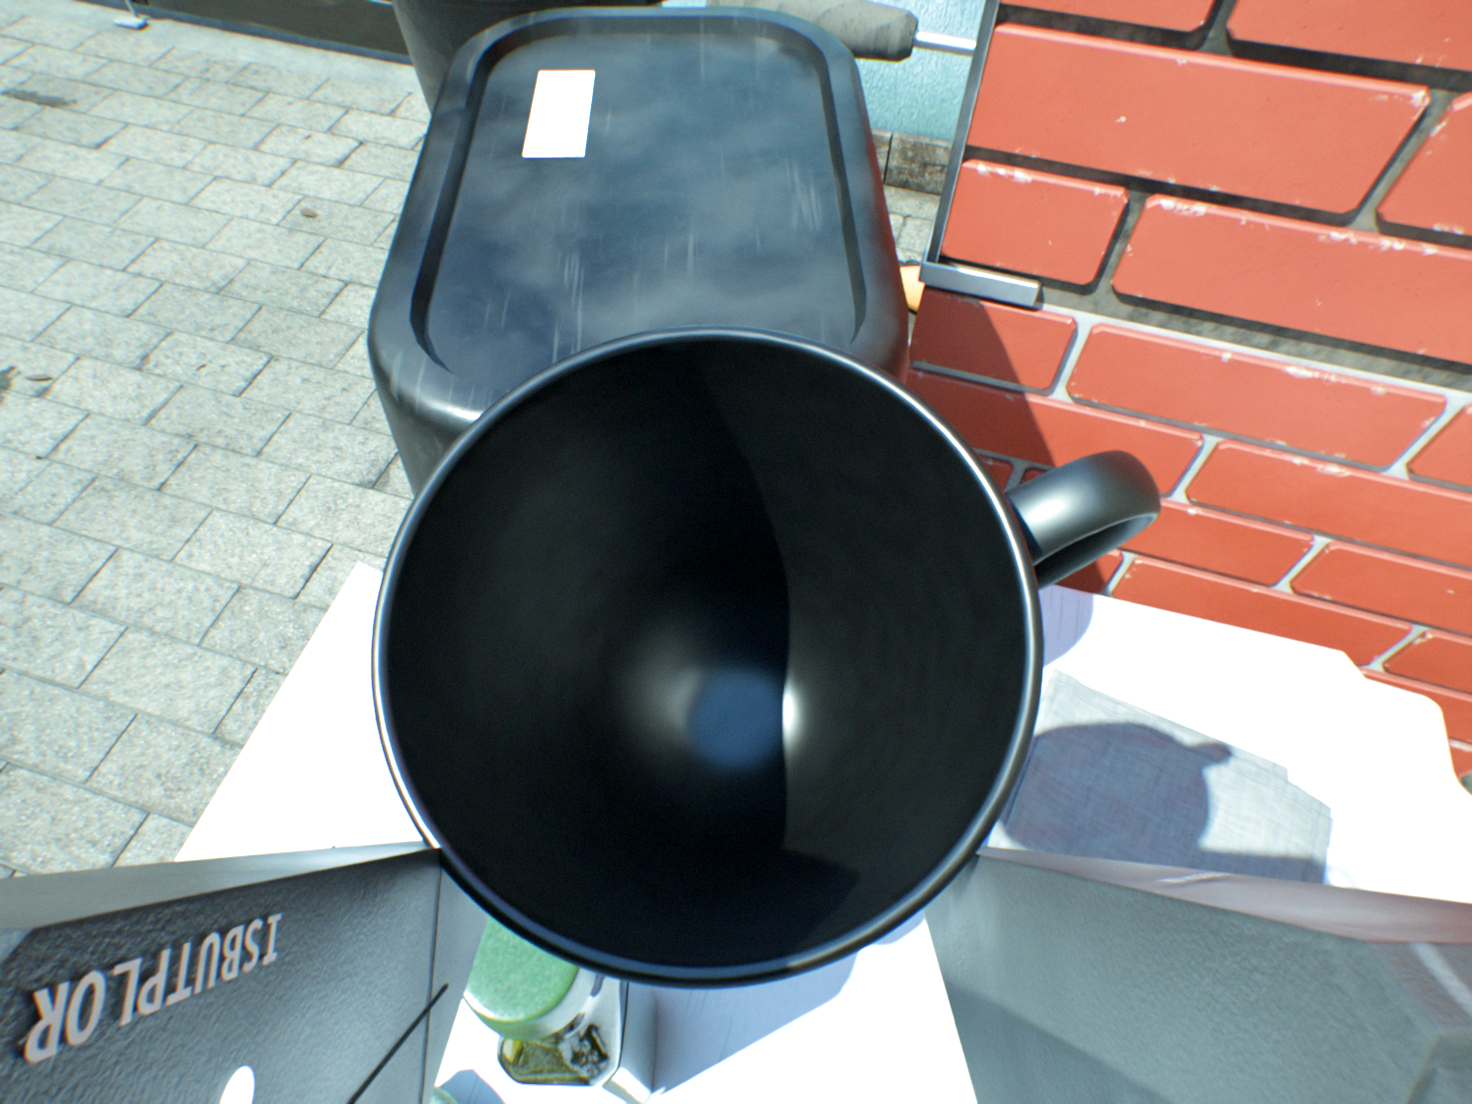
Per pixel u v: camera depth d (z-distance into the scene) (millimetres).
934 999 434
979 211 484
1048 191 463
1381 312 461
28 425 1649
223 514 1539
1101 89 416
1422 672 673
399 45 2337
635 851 163
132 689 1351
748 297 279
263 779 492
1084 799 479
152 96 2291
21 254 1927
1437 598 608
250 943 61
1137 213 463
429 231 286
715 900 144
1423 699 529
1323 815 484
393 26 2297
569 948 100
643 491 161
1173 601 695
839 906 116
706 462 157
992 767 108
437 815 107
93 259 1921
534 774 152
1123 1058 67
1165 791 482
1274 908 55
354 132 2211
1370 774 502
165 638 1401
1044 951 83
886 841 136
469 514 128
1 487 1566
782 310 275
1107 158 441
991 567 119
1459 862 475
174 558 1490
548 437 132
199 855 468
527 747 154
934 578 143
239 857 83
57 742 1301
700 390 135
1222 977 55
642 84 350
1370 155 404
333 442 1635
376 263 1925
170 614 1426
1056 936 81
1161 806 477
